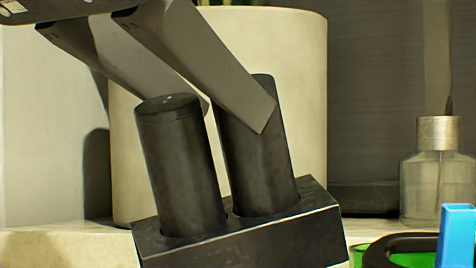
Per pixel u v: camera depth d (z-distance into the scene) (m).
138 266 0.721
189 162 0.524
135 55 0.540
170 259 0.523
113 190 0.780
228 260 0.529
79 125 0.894
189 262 0.526
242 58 0.725
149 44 0.477
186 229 0.533
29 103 0.833
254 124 0.516
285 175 0.539
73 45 0.522
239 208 0.545
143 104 0.536
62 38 0.520
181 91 0.556
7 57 0.809
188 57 0.483
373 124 0.848
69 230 0.763
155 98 0.542
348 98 0.857
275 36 0.734
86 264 0.737
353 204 0.845
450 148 0.732
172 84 0.553
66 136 0.877
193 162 0.525
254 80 0.515
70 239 0.742
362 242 0.659
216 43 0.495
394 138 0.841
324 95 0.779
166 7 0.468
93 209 0.911
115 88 0.766
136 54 0.540
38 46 0.845
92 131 0.912
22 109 0.824
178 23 0.475
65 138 0.876
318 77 0.766
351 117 0.855
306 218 0.532
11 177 0.810
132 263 0.722
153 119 0.518
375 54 0.848
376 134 0.847
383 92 0.845
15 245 0.760
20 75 0.823
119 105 0.761
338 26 0.860
